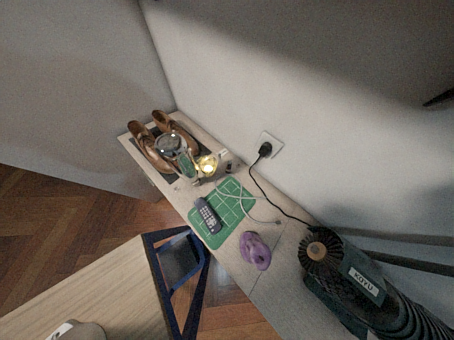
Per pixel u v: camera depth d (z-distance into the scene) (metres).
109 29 0.328
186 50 0.328
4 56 0.253
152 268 0.299
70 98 0.355
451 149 0.138
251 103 0.292
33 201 1.081
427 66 0.117
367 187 0.230
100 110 0.423
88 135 0.444
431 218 0.193
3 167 1.206
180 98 0.548
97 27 0.312
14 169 1.208
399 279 0.329
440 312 0.304
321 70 0.171
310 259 0.257
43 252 0.913
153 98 0.529
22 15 0.241
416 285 0.301
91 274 0.275
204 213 0.363
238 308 0.874
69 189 1.168
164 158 0.204
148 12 0.335
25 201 1.074
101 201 1.144
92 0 0.284
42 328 0.229
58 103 0.345
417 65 0.120
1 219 0.989
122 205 1.146
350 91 0.164
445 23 0.101
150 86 0.490
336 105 0.184
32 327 0.229
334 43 0.147
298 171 0.330
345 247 0.204
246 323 0.840
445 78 0.115
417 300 0.333
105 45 0.340
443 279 0.243
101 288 0.265
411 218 0.212
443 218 0.182
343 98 0.173
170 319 0.269
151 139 0.418
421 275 0.273
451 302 0.264
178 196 0.405
